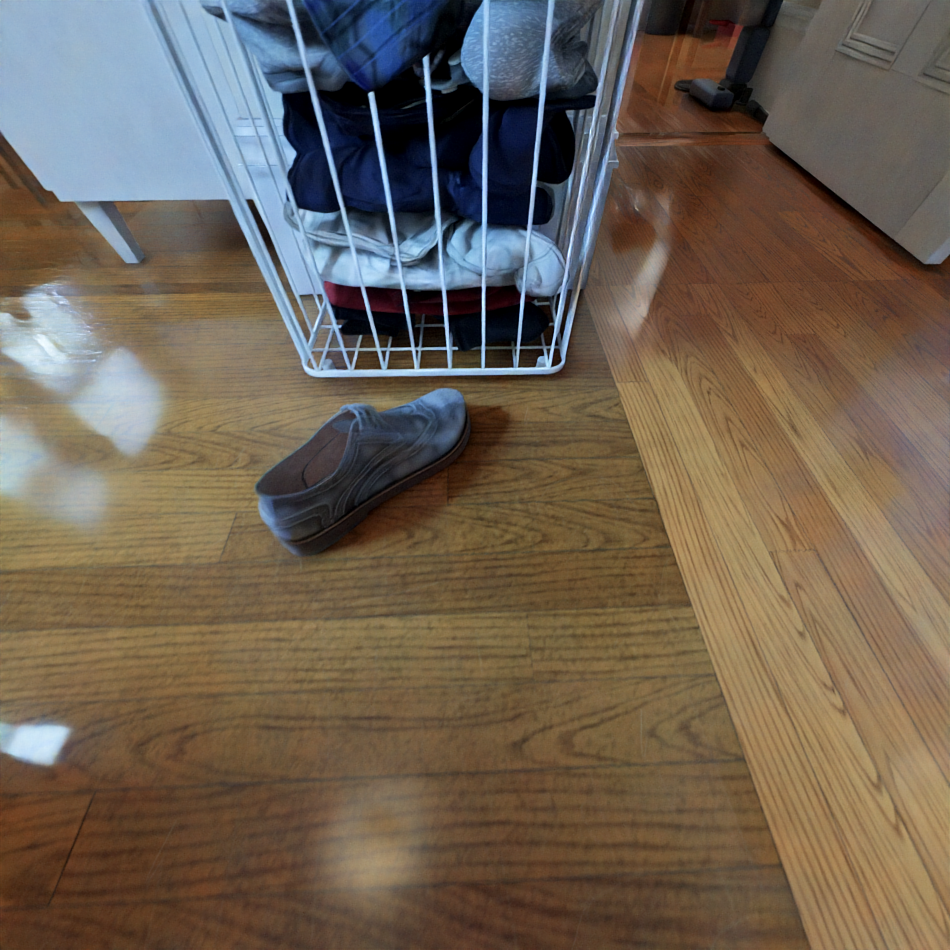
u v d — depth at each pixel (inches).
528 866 11.97
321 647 15.55
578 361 25.68
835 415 22.87
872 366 25.38
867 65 36.82
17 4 20.96
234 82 20.81
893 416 22.83
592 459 20.97
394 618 16.19
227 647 15.54
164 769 13.31
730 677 14.96
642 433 22.04
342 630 15.92
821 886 11.73
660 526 18.67
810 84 43.28
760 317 28.47
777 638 15.78
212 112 24.75
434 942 11.08
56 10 21.17
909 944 11.07
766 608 16.46
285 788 13.03
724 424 22.45
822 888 11.71
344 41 9.63
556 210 25.78
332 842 12.27
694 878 11.83
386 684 14.80
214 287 30.64
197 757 13.51
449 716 14.21
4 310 28.81
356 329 23.92
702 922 11.31
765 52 56.42
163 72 23.23
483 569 17.42
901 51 33.82
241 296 29.92
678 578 17.20
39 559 17.65
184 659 15.29
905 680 14.91
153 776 13.20
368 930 11.21
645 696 14.59
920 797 12.93
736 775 13.25
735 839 12.33
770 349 26.36
